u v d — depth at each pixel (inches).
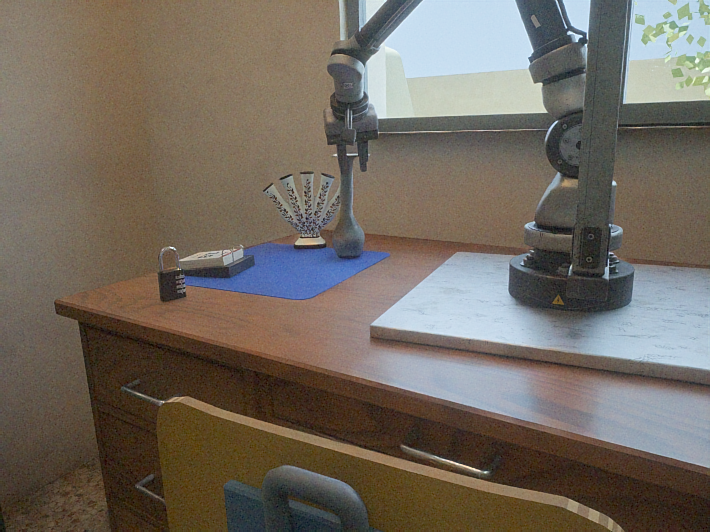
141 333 31.06
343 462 13.25
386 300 33.64
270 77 58.04
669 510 18.81
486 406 20.68
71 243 63.82
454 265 38.74
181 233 71.28
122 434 36.50
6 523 58.10
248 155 62.10
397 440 24.55
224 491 14.93
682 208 40.34
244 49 59.10
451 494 12.06
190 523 17.04
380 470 12.79
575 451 18.72
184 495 16.92
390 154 52.36
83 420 67.53
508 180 46.81
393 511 12.88
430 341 26.36
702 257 40.34
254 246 50.32
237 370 28.93
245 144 61.99
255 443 14.53
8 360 59.30
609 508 19.94
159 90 67.65
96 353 36.04
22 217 58.93
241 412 29.36
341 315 31.15
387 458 12.91
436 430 23.29
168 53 65.42
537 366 23.96
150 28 66.14
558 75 28.23
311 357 25.53
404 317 28.45
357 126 38.61
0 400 59.05
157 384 33.03
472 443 22.47
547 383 22.38
